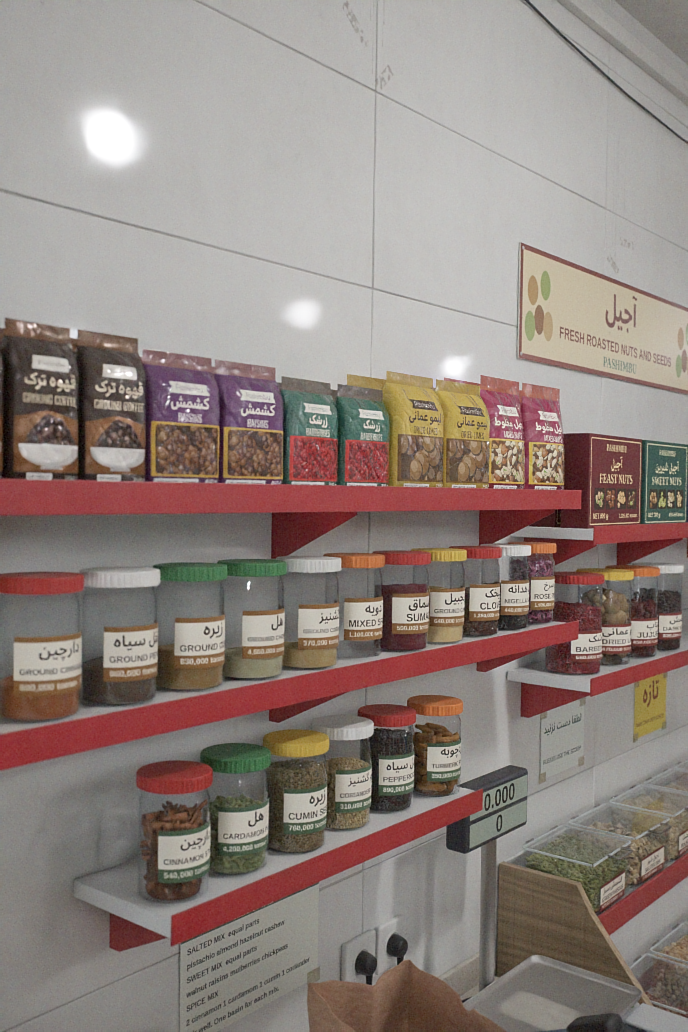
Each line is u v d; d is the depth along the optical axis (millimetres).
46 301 1254
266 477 1313
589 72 2361
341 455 1444
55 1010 1292
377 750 1583
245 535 1531
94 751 1327
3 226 1205
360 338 1733
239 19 1494
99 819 1336
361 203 1726
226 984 1521
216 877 1315
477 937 2077
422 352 1874
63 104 1265
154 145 1378
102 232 1316
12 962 1241
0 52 1197
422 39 1848
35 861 1262
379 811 1596
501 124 2066
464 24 1953
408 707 1640
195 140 1434
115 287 1334
